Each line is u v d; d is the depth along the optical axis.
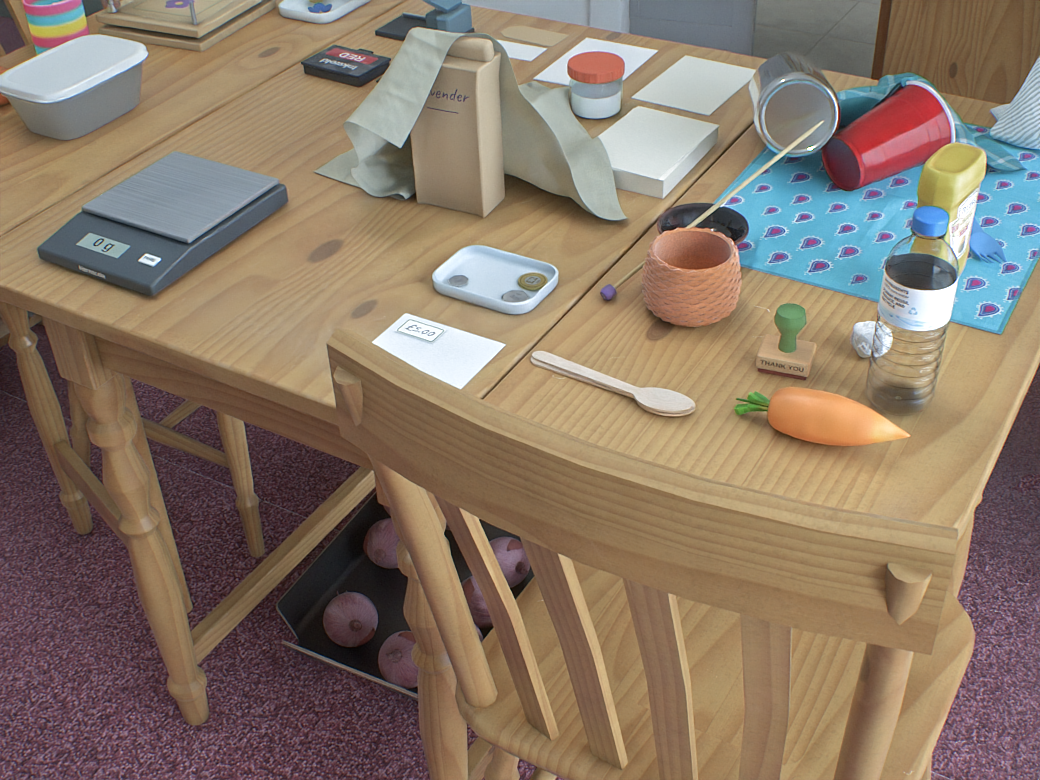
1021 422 2.207
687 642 1.263
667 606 0.851
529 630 1.277
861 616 0.767
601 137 1.423
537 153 1.303
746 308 1.183
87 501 2.046
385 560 1.936
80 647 1.874
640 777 1.132
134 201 1.322
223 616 1.734
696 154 1.405
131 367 1.347
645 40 1.701
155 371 1.327
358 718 1.753
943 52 2.500
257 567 1.806
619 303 1.197
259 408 1.265
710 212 1.231
